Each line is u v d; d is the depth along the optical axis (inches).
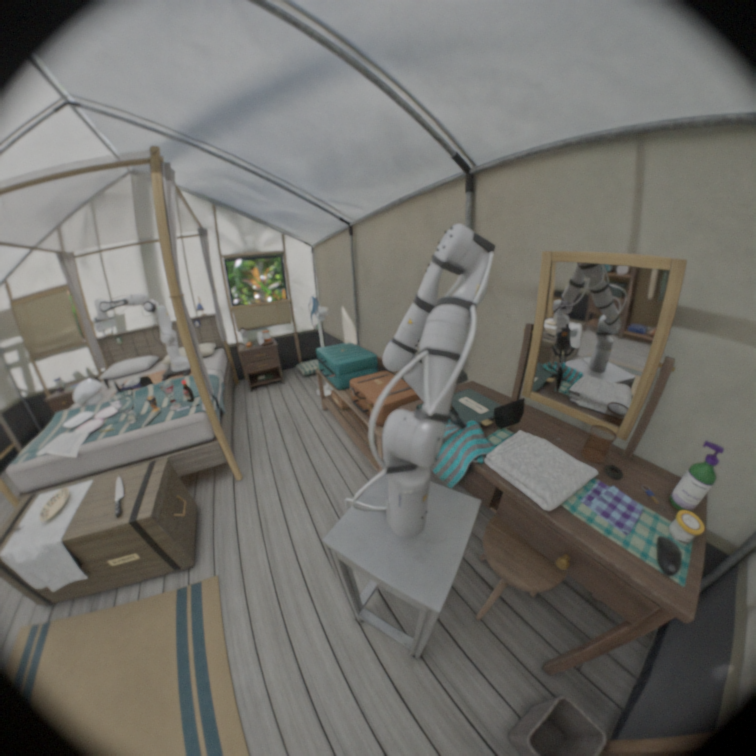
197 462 53.35
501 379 44.68
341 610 33.03
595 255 22.24
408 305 64.38
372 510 21.93
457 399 39.61
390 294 70.63
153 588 30.95
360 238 78.37
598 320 24.63
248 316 115.49
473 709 18.92
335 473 63.78
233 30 16.11
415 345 23.67
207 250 88.12
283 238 111.58
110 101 26.67
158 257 85.58
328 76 24.38
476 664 24.39
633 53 8.90
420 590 16.21
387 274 69.17
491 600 27.79
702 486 14.17
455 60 18.09
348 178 53.00
